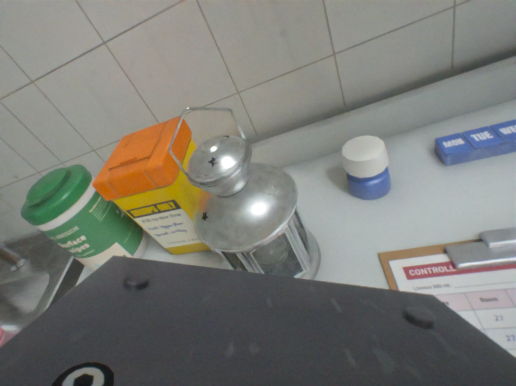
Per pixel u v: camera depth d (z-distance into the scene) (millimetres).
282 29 399
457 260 286
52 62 448
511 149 351
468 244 293
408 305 73
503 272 270
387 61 419
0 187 639
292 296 72
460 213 329
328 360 51
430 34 393
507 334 239
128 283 68
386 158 359
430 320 64
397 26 389
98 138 537
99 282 70
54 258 706
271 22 394
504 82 395
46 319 54
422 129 442
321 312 66
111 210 458
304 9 382
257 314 63
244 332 56
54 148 558
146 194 366
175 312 61
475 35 391
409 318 66
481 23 381
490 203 323
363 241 354
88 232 429
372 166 355
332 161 475
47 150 563
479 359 55
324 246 371
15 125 528
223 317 61
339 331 60
